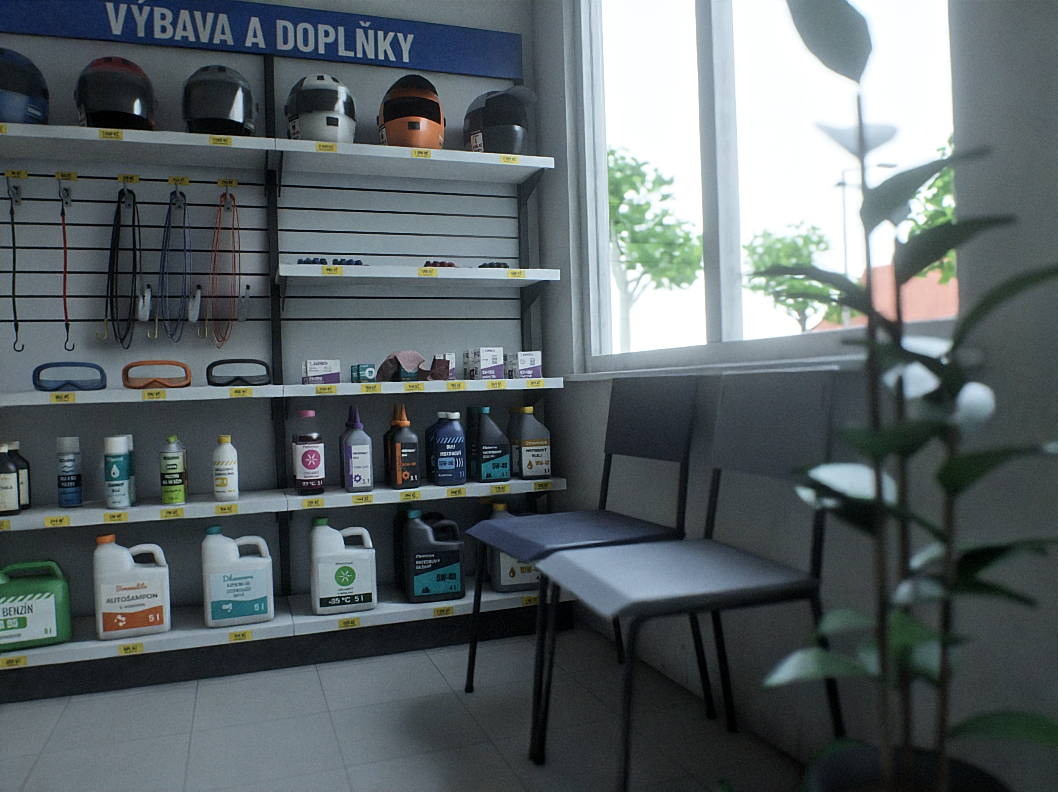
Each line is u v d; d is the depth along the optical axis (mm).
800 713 1681
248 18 2623
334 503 2438
